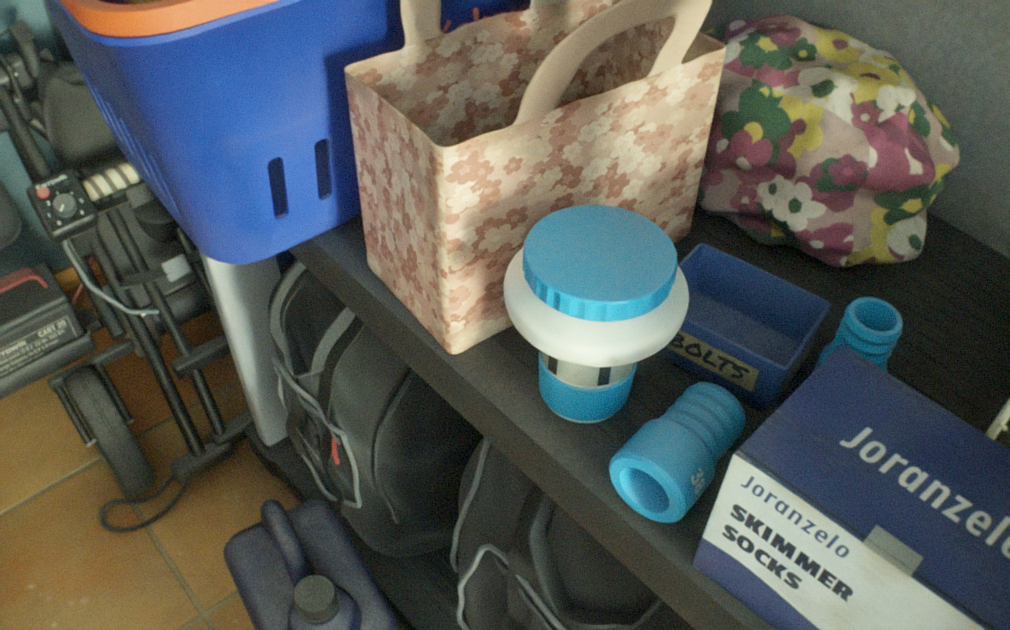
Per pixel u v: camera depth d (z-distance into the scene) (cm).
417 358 53.5
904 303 54.9
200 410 124.7
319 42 46.6
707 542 38.5
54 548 106.3
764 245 57.1
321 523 86.4
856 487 32.6
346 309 76.6
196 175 48.2
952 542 30.7
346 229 59.2
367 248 54.7
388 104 43.1
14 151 122.8
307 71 47.5
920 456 33.7
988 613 28.5
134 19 38.3
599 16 36.4
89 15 38.7
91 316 114.6
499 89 54.6
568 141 45.5
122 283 107.4
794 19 55.8
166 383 111.0
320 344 77.4
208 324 138.0
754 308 52.3
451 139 54.3
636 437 41.8
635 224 42.5
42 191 96.1
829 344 47.5
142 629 98.8
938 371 50.5
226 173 48.8
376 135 46.2
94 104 104.1
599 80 59.5
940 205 65.7
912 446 34.1
